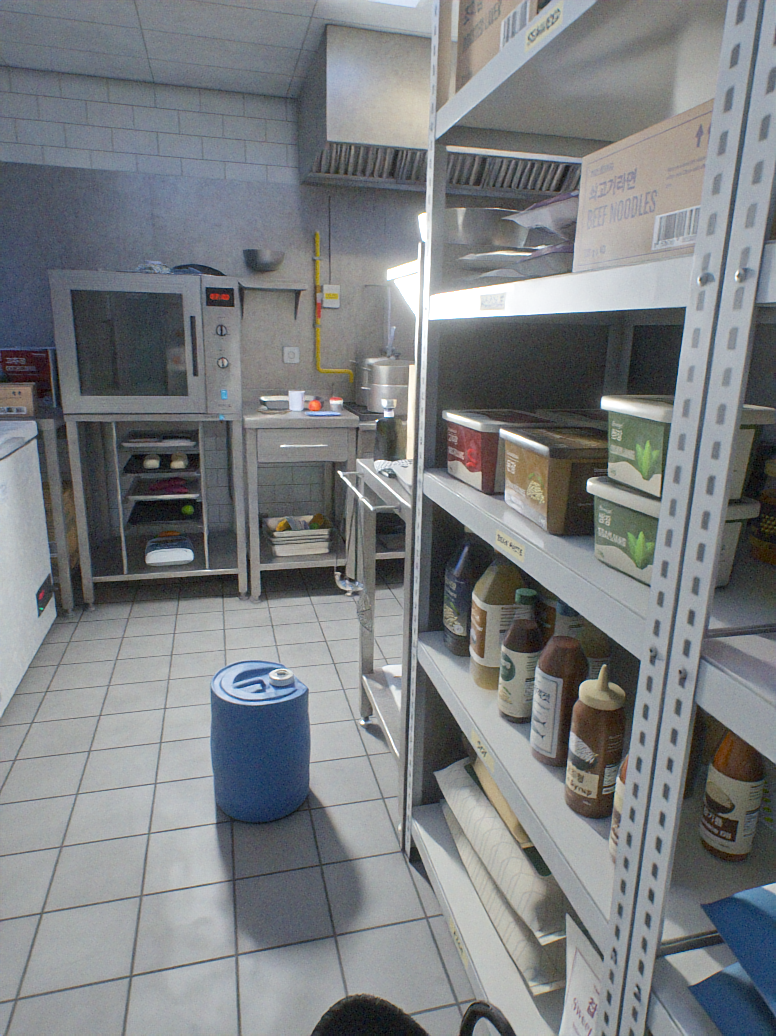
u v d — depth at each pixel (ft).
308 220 11.330
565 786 3.177
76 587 10.834
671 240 2.155
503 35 3.324
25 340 10.764
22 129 10.068
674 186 2.131
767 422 2.260
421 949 4.603
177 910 4.867
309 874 5.212
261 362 11.726
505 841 4.086
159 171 10.632
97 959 4.483
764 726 1.748
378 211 11.566
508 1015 3.729
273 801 5.689
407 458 6.576
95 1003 4.195
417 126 8.742
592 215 2.574
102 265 10.759
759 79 1.669
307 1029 4.064
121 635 9.179
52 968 4.416
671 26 2.774
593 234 2.573
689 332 1.946
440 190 4.215
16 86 9.921
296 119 10.915
